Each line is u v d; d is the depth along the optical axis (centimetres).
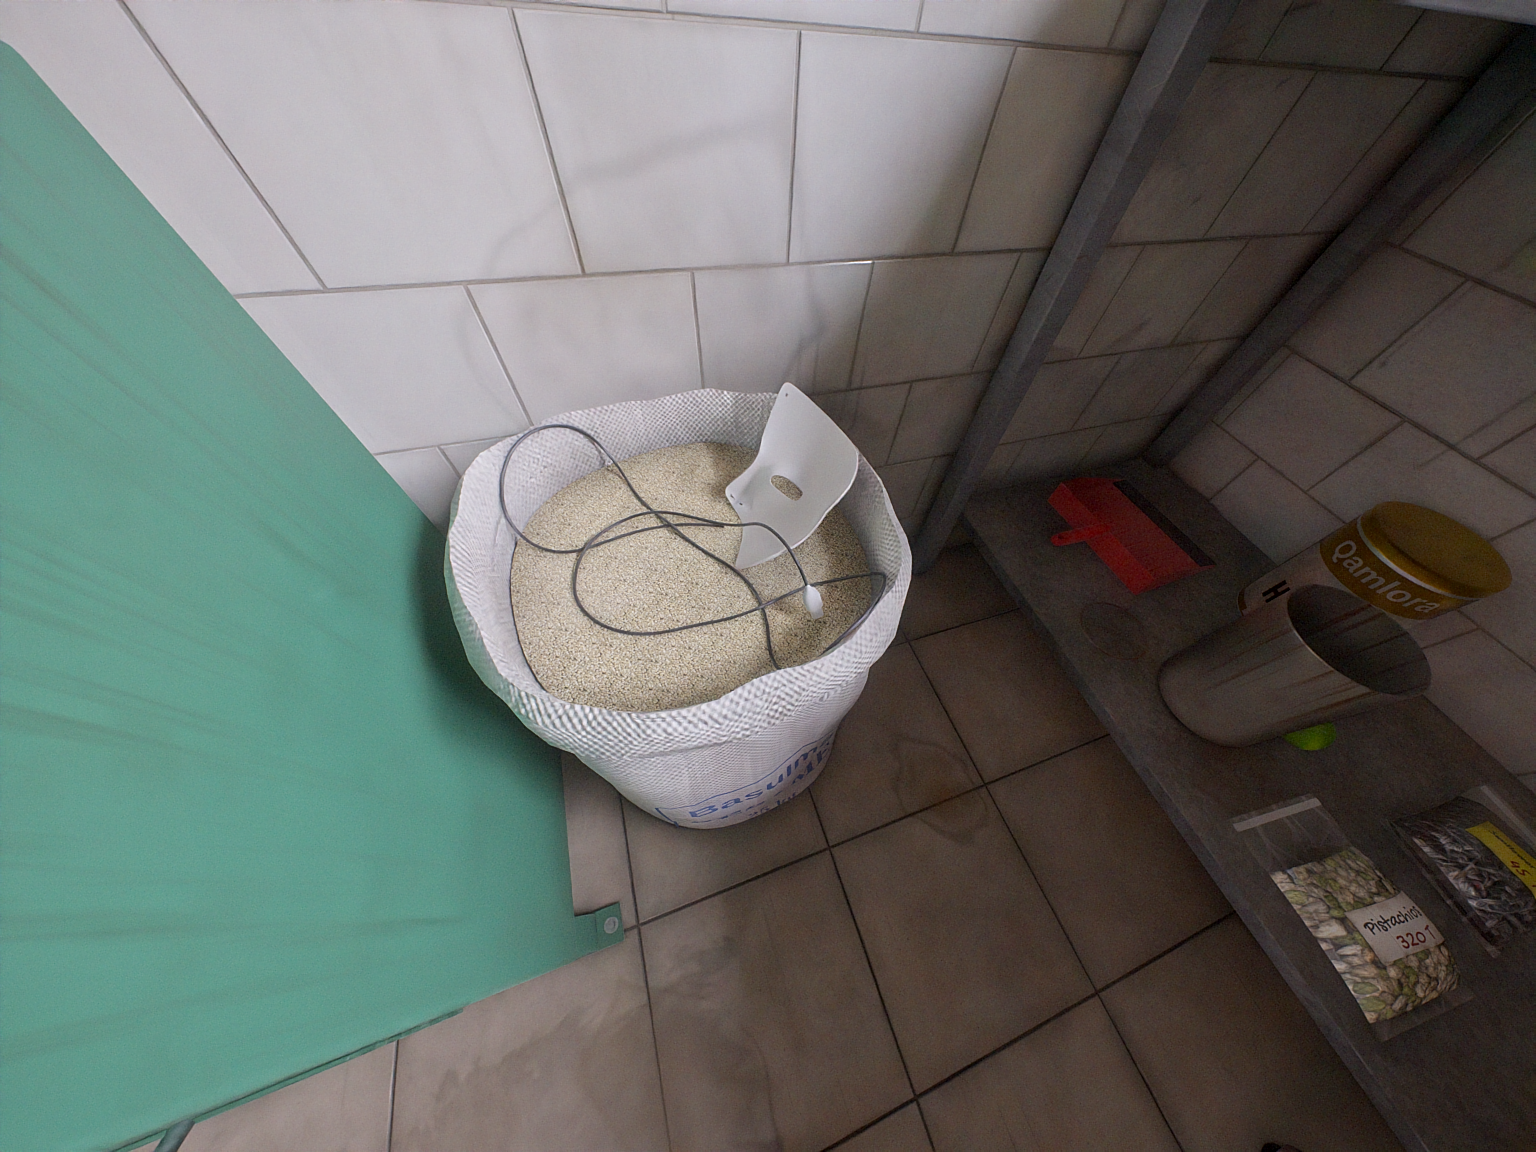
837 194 42.5
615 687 36.6
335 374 40.8
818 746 56.3
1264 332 76.1
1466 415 63.7
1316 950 51.5
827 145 39.3
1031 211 49.8
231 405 26.1
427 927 30.8
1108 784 80.0
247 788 21.6
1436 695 72.6
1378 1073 46.1
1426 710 70.2
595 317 44.0
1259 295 72.7
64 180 20.5
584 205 37.2
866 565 44.9
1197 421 88.2
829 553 45.3
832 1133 54.4
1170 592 79.1
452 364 43.2
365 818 28.0
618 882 66.4
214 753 20.5
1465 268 61.0
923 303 54.4
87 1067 14.5
